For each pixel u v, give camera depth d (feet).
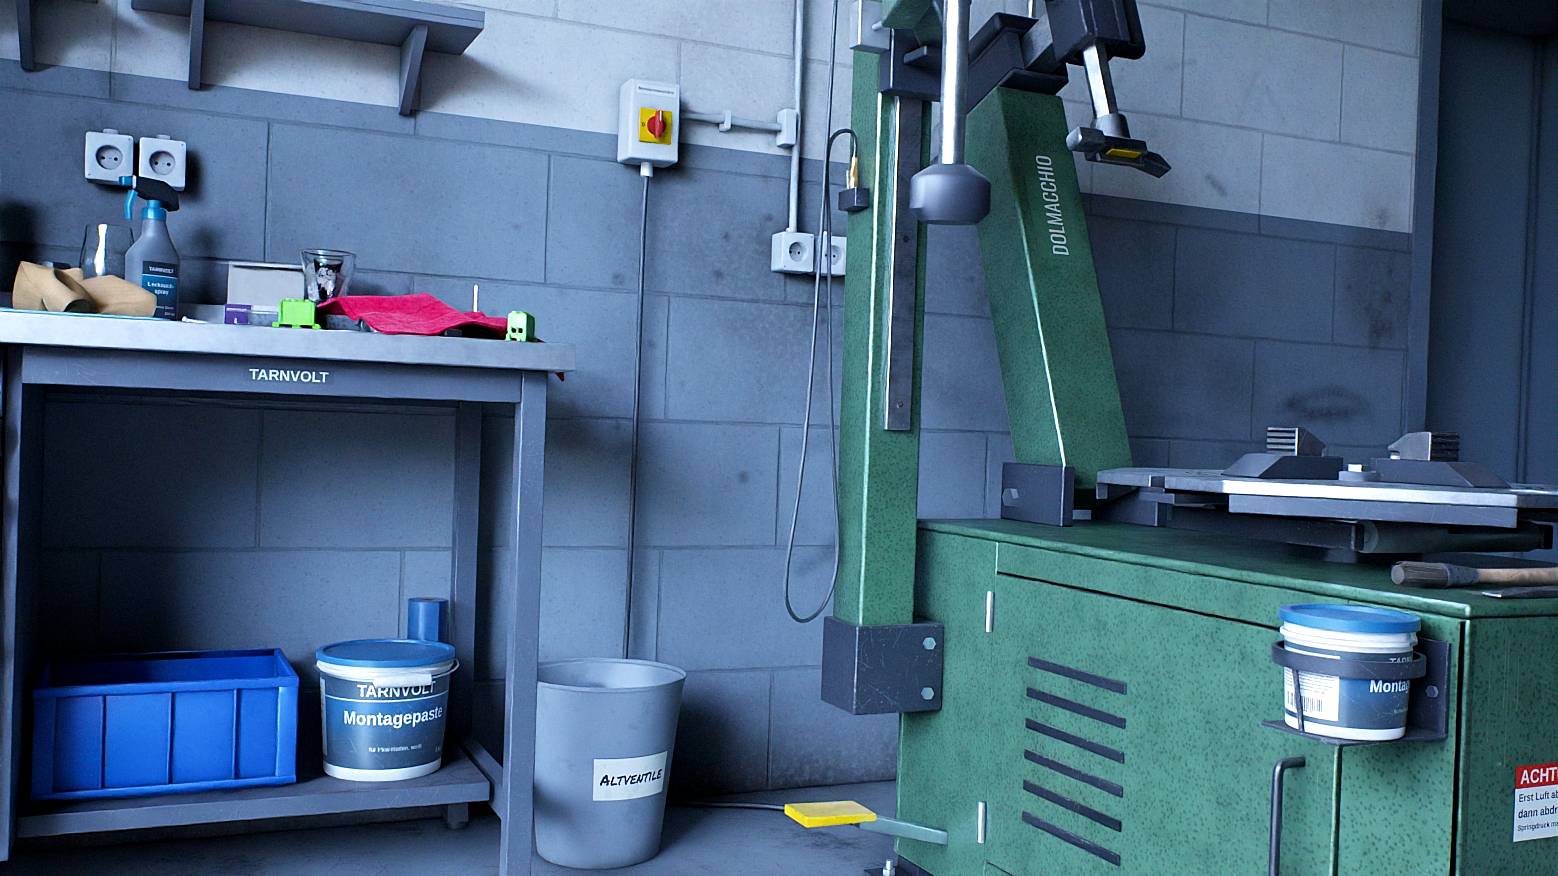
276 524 7.934
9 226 7.346
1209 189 10.671
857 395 7.185
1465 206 13.391
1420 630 4.550
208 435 7.774
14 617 5.935
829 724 9.432
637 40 8.749
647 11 8.772
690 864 7.657
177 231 7.682
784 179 9.192
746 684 9.171
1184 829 5.534
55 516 7.469
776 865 7.693
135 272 7.105
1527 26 13.421
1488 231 13.530
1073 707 6.199
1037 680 6.474
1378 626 4.261
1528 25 13.388
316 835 7.937
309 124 7.954
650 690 7.483
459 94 8.300
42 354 5.900
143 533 7.650
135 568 7.637
